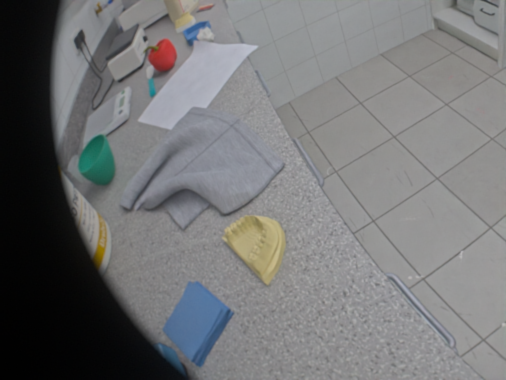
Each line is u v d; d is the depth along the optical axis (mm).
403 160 1571
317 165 1585
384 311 281
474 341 910
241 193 386
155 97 598
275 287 299
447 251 1205
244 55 673
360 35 2086
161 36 865
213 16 888
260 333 253
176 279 288
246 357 226
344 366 232
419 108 1826
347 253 334
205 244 336
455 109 1794
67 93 507
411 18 2272
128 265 285
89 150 400
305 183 411
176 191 369
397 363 236
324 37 1933
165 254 315
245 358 224
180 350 209
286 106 1942
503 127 1664
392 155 1600
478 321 969
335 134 1736
